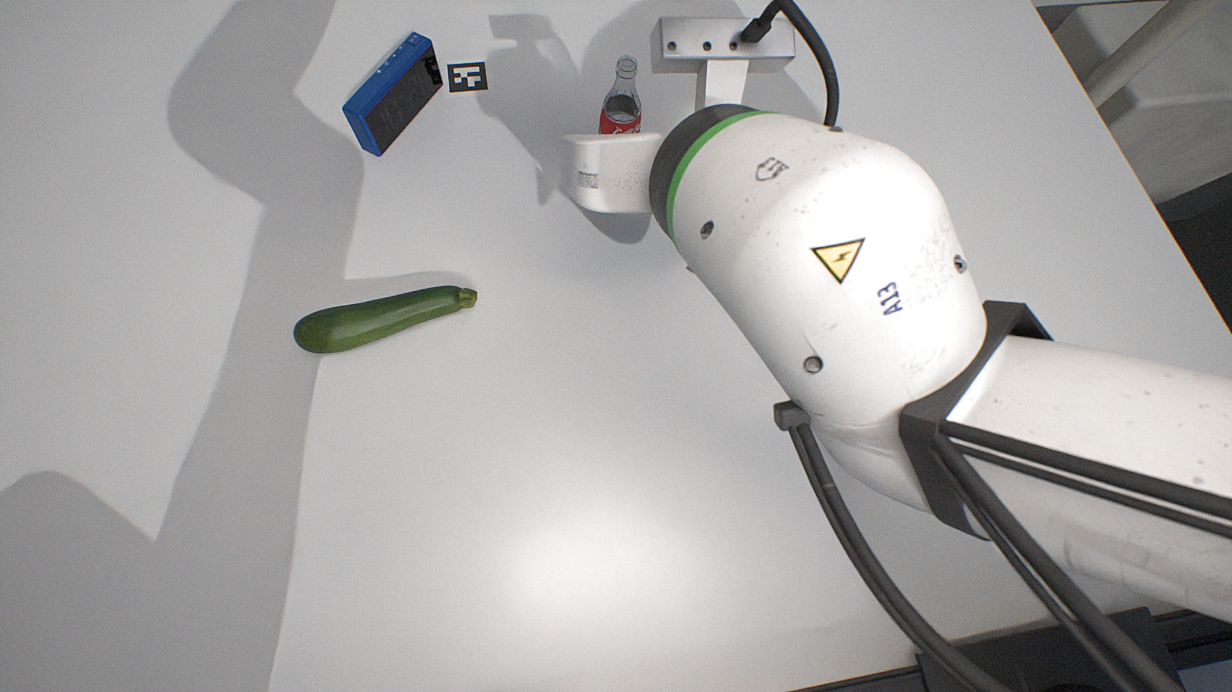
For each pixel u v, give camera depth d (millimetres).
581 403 631
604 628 549
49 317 630
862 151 212
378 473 590
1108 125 1169
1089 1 1290
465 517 579
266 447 592
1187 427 199
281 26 809
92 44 776
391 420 611
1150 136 1217
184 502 568
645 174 388
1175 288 737
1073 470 194
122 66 765
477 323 659
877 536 597
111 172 703
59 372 608
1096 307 719
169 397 605
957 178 783
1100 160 811
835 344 230
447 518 577
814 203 204
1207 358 702
